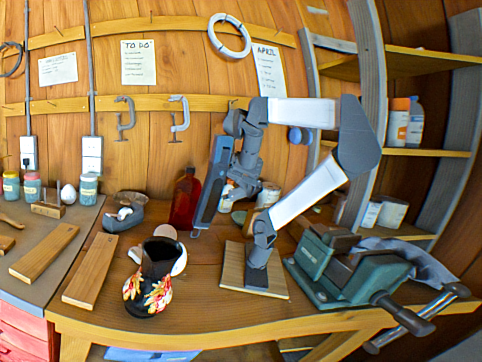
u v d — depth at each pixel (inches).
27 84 37.77
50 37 33.81
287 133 14.24
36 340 13.55
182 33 23.05
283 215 5.81
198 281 10.14
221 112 21.98
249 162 11.33
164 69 25.84
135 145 29.99
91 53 31.41
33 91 38.14
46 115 37.41
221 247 13.02
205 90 22.93
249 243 10.64
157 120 27.66
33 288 13.00
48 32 34.74
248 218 12.72
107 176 33.00
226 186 19.61
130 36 27.58
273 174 16.68
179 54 24.11
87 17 29.89
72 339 13.17
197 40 21.98
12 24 38.58
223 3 17.15
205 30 20.31
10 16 38.58
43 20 34.85
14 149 42.32
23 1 36.40
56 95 35.84
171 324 7.18
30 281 13.41
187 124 23.59
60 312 10.42
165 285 8.28
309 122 3.76
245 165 11.89
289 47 10.34
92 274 13.50
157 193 28.83
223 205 19.56
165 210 24.42
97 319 9.42
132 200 27.80
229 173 13.60
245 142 11.26
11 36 39.10
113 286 12.47
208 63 21.84
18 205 30.33
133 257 15.41
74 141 35.29
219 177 13.70
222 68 20.65
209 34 18.88
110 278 13.47
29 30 36.72
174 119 24.75
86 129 33.88
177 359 11.14
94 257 15.75
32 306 11.19
